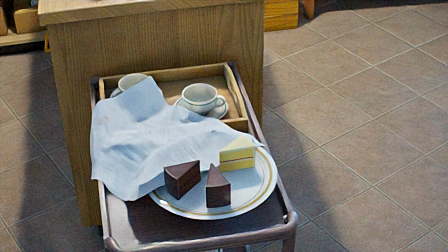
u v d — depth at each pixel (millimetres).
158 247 1448
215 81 2044
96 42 2040
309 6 3743
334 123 3045
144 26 2042
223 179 1540
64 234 2526
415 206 2623
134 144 1732
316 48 3542
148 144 1732
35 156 2884
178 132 1794
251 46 2152
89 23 2000
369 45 3565
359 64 3421
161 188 1610
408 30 3690
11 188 2725
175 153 1690
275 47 3552
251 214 1622
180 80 2051
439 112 3100
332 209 2624
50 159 2871
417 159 2843
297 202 2655
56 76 2078
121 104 1896
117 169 1721
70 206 2645
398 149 2897
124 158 1730
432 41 3599
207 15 2062
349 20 3774
